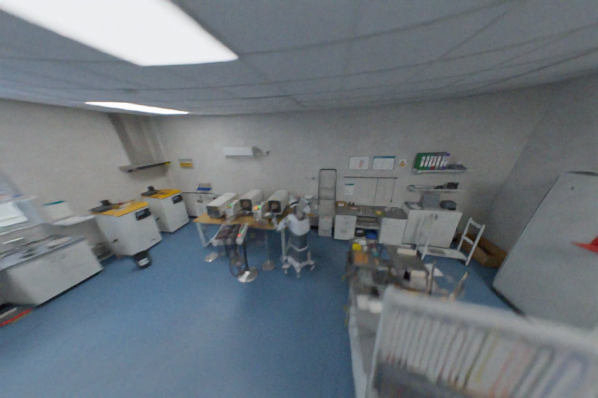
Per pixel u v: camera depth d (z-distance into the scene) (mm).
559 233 2342
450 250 3767
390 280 2629
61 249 3198
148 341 2485
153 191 4688
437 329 1013
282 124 4096
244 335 2453
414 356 1127
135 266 3819
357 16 691
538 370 966
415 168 3772
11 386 2307
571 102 2979
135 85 1656
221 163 4823
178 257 4007
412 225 3951
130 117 4229
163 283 3351
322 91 1942
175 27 719
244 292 3074
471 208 3952
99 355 2417
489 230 3898
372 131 3766
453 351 1044
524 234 2647
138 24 720
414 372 1374
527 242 2615
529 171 3311
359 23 741
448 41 993
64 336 2684
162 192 4832
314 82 1560
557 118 3081
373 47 957
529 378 995
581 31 1198
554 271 2380
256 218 3737
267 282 3252
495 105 3277
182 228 5202
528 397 1039
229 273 3492
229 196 4349
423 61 1239
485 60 1397
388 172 4006
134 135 4305
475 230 4108
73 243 3306
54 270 3163
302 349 2282
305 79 1453
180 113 3932
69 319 2896
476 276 3339
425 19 769
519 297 2711
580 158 2814
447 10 736
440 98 3187
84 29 797
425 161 3539
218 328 2555
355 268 2827
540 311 2513
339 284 3166
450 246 4111
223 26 729
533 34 1097
